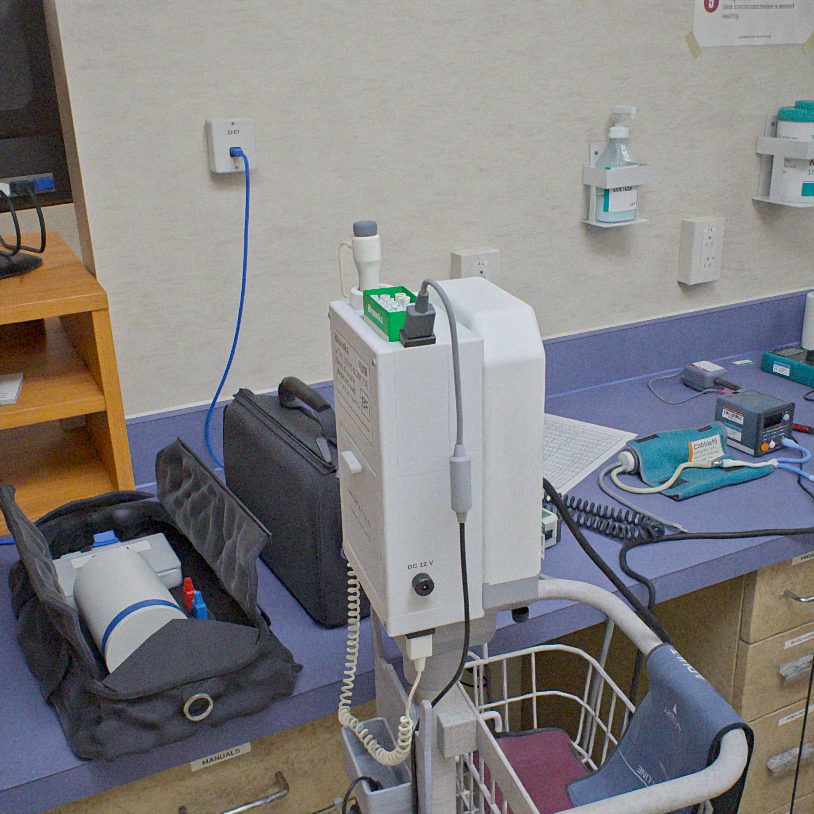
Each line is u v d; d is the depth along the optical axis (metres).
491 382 0.662
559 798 0.927
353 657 0.904
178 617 0.969
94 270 1.334
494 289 0.718
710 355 1.856
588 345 1.715
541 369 0.672
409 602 0.706
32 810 0.884
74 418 1.563
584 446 1.513
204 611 1.042
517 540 0.714
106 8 1.227
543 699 1.871
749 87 1.723
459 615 0.725
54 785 0.886
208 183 1.353
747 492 1.355
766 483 1.379
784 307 1.904
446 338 0.651
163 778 0.961
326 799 1.065
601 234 1.682
